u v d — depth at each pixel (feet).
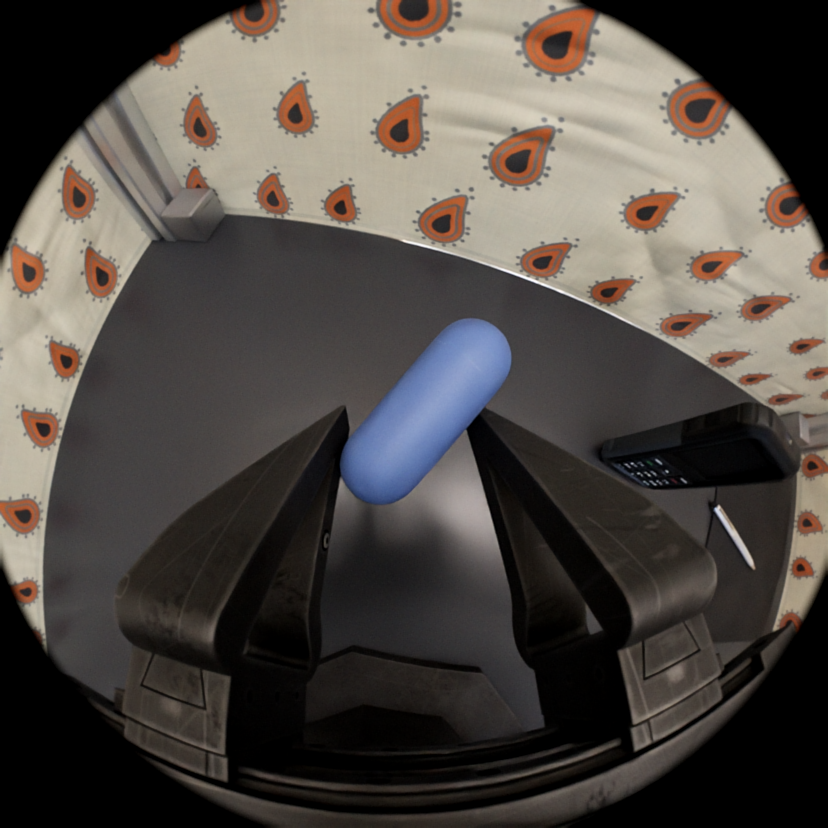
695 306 0.590
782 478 0.278
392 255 0.734
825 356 0.410
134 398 0.593
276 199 0.667
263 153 0.519
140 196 0.499
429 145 0.464
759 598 0.598
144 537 0.525
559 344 0.720
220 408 0.612
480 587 0.579
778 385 0.650
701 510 0.659
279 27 0.229
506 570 0.244
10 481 0.354
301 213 0.712
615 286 0.664
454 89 0.340
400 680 0.491
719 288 0.498
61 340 0.486
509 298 0.735
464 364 0.236
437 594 0.569
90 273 0.518
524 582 0.214
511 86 0.309
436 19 0.220
